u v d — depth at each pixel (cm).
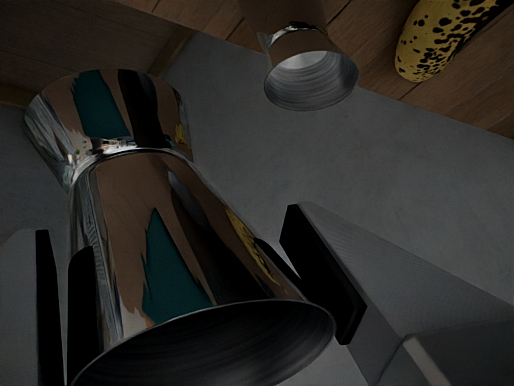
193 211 9.4
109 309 7.8
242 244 8.9
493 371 7.3
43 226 110.6
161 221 9.1
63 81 12.9
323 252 9.7
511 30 33.3
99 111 12.1
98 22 119.7
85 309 8.2
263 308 11.0
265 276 8.2
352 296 8.8
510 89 38.2
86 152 11.6
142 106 12.5
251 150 81.3
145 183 10.1
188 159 12.4
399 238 52.3
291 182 70.1
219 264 8.2
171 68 122.7
